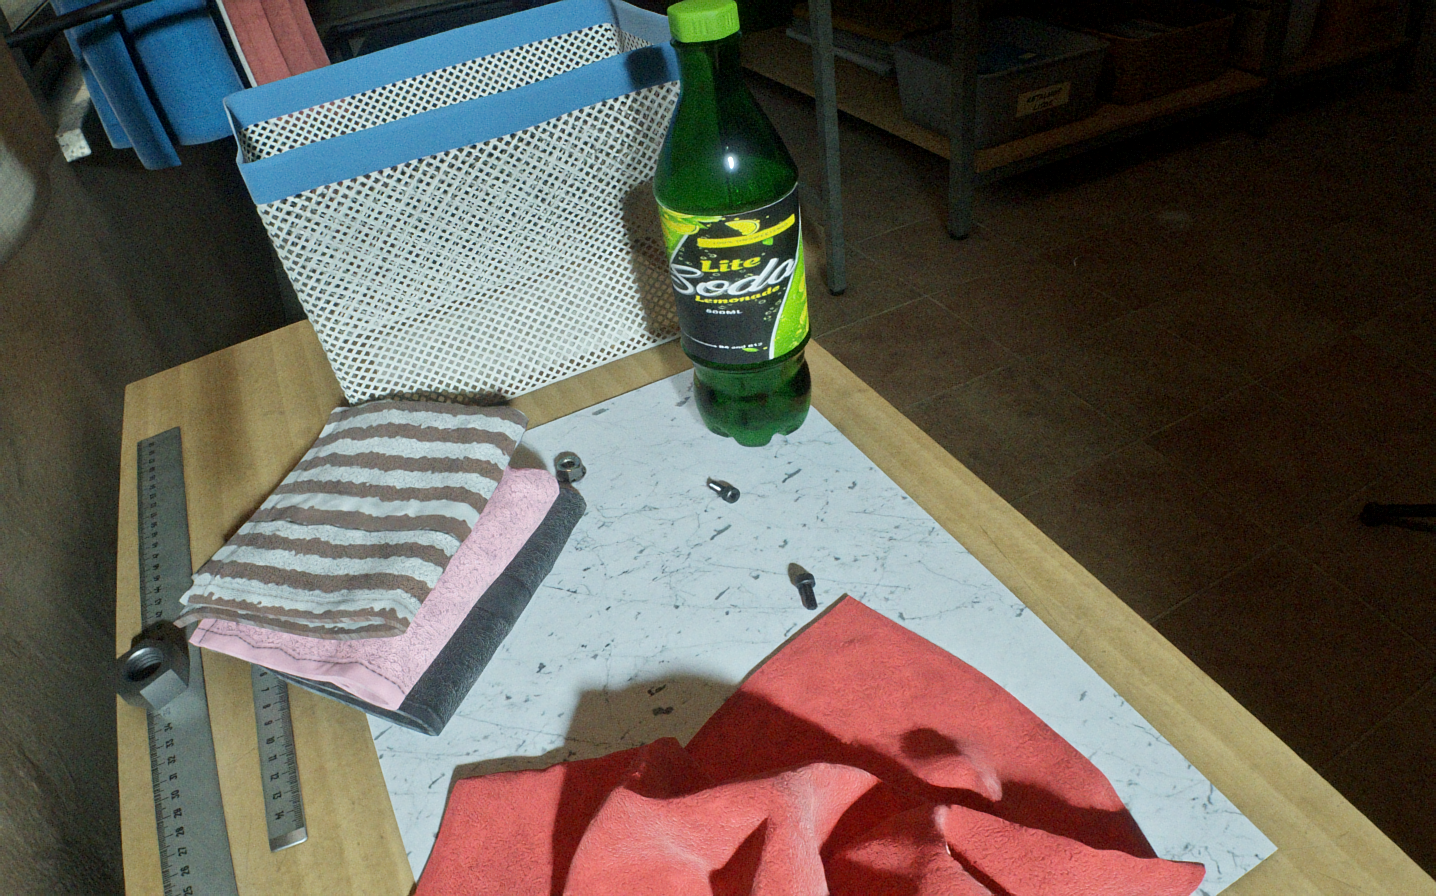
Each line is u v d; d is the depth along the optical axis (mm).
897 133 2269
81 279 719
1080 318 1852
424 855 327
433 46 552
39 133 398
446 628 375
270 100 523
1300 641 1195
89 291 730
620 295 544
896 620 386
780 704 358
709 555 429
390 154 428
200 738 380
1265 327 1755
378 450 440
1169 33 2125
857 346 1869
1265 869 283
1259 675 1166
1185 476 1470
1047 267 2019
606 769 335
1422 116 2475
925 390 1731
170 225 1215
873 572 408
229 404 589
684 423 508
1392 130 2412
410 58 550
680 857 290
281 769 364
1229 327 1769
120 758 377
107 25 666
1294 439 1501
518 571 415
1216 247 2007
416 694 366
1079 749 328
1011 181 2370
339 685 373
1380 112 2517
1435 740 1043
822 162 1825
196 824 346
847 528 431
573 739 360
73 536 507
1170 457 1509
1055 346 1791
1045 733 331
